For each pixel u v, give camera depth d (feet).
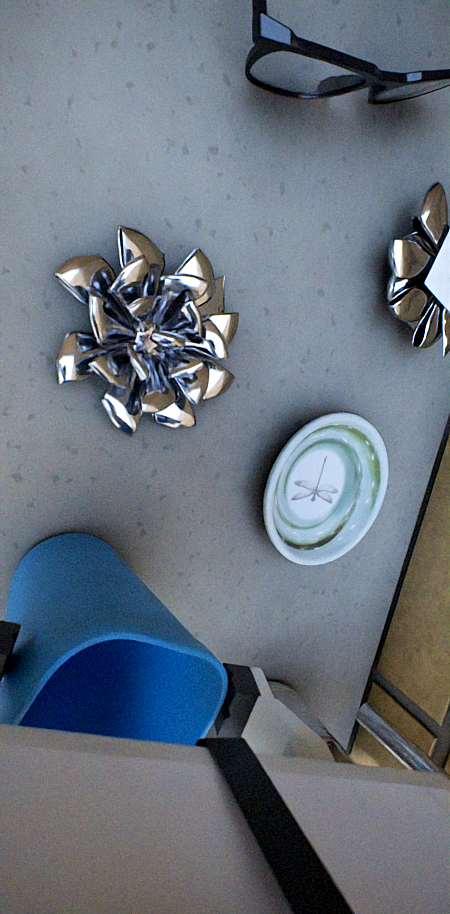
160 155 0.583
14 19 0.473
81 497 0.652
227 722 0.451
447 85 0.719
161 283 0.628
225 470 0.772
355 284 0.809
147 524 0.721
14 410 0.575
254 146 0.644
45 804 0.240
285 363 0.776
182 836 0.252
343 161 0.727
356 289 0.814
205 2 0.562
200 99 0.589
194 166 0.608
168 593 0.780
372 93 0.663
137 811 0.256
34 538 0.633
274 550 0.885
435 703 1.042
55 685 0.553
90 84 0.523
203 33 0.570
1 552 0.614
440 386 1.018
